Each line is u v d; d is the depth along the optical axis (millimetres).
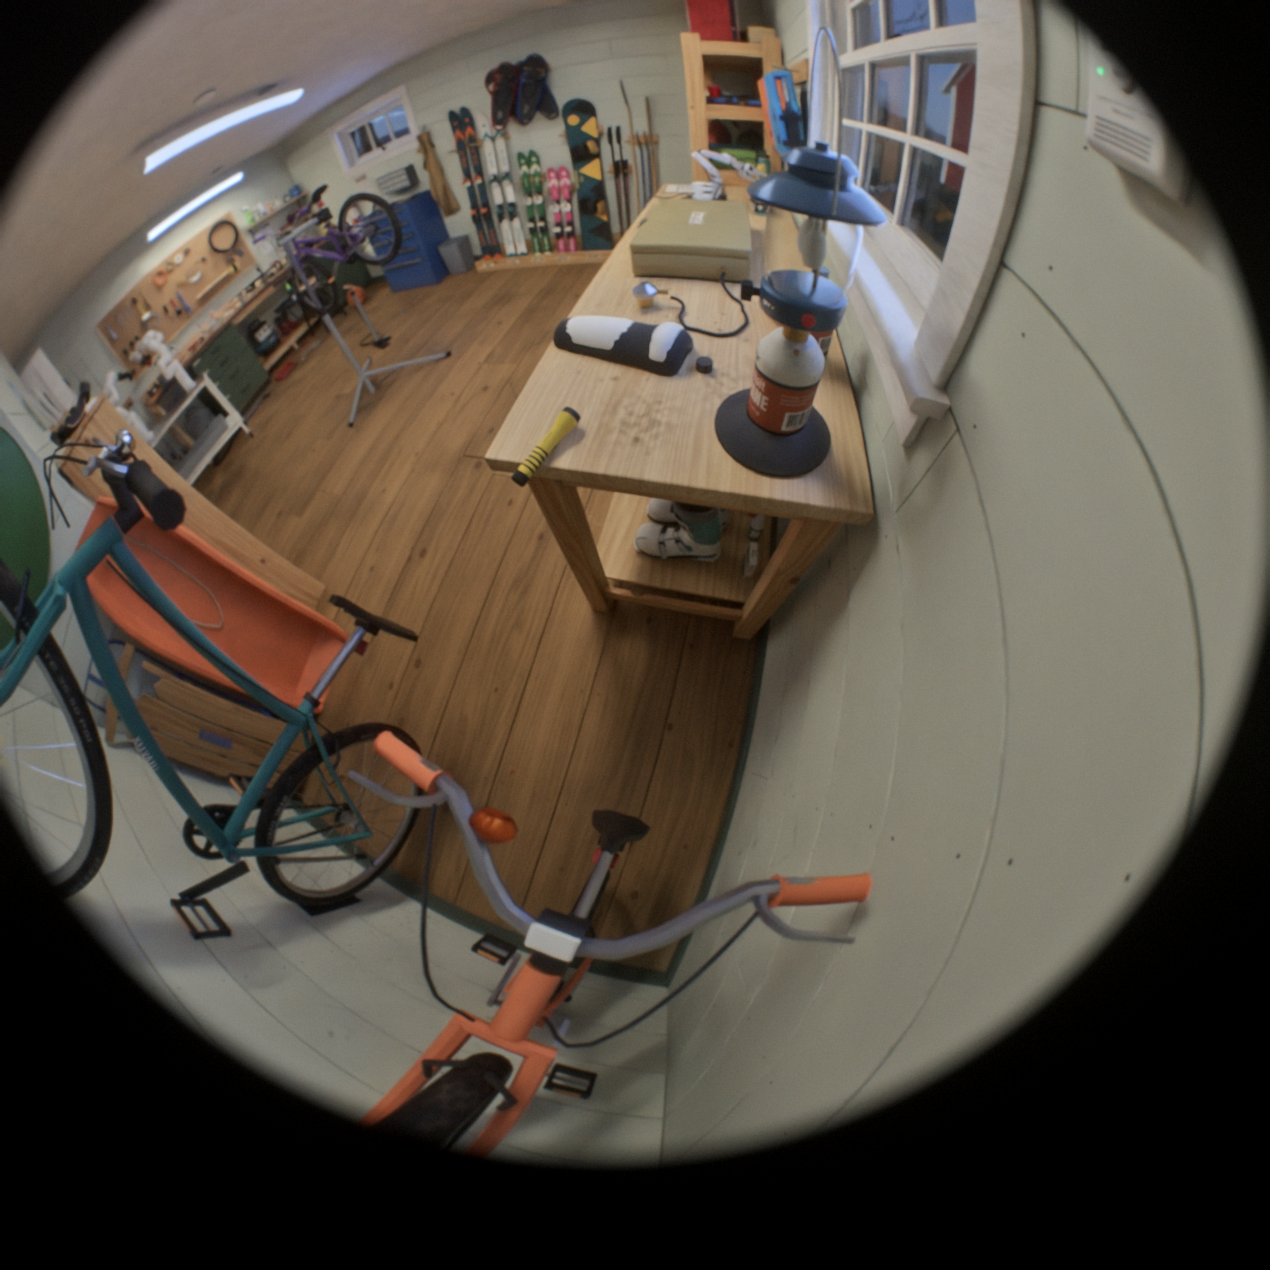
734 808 875
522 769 1094
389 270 3355
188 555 844
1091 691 83
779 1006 152
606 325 734
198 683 792
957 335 284
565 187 2718
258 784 430
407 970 370
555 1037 82
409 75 1784
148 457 691
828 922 221
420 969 394
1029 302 170
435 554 1621
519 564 1543
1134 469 78
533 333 2510
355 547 1702
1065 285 119
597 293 941
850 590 584
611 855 539
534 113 2043
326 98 1649
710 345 753
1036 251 141
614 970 586
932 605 324
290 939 265
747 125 1924
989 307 233
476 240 3385
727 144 1580
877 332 521
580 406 693
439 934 591
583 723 1170
